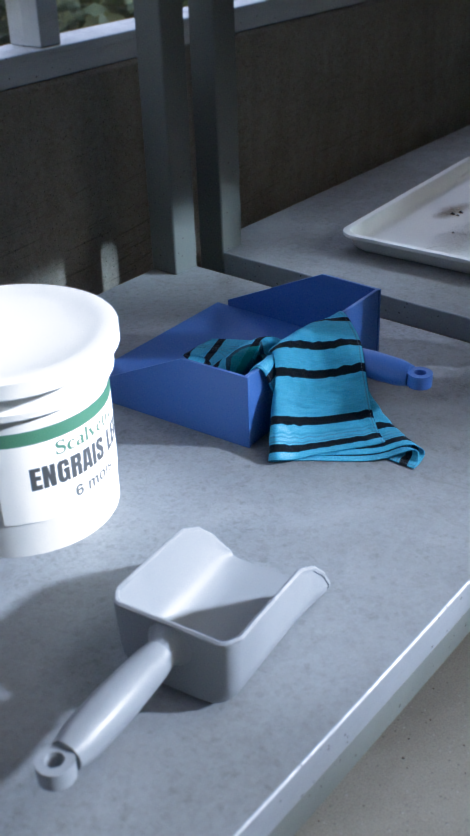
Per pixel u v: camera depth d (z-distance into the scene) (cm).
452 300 114.1
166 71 111.3
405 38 170.6
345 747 62.6
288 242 131.6
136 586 64.6
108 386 77.0
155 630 60.6
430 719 89.3
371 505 80.3
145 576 65.3
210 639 58.7
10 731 61.0
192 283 120.7
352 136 166.8
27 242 118.7
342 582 72.2
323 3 151.4
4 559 75.7
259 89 144.0
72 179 121.3
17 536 74.9
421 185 142.8
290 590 63.8
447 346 104.1
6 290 81.3
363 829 79.6
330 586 71.9
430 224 135.1
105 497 78.7
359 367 89.4
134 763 58.6
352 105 164.0
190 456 87.4
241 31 139.0
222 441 89.4
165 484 83.8
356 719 62.6
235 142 124.5
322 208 143.0
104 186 125.8
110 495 79.5
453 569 73.0
